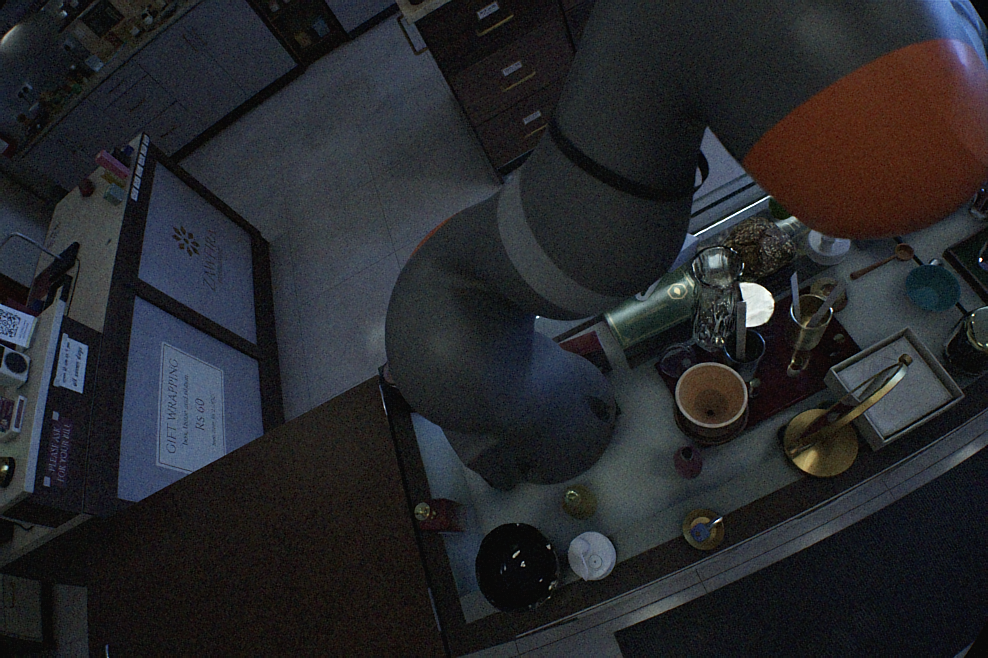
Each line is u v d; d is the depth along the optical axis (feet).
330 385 7.335
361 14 11.581
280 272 8.987
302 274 8.718
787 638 4.028
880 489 4.255
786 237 2.672
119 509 4.169
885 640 3.696
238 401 6.566
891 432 2.045
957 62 0.559
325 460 3.288
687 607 4.458
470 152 8.460
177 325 6.144
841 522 4.275
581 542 2.285
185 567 3.337
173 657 3.043
